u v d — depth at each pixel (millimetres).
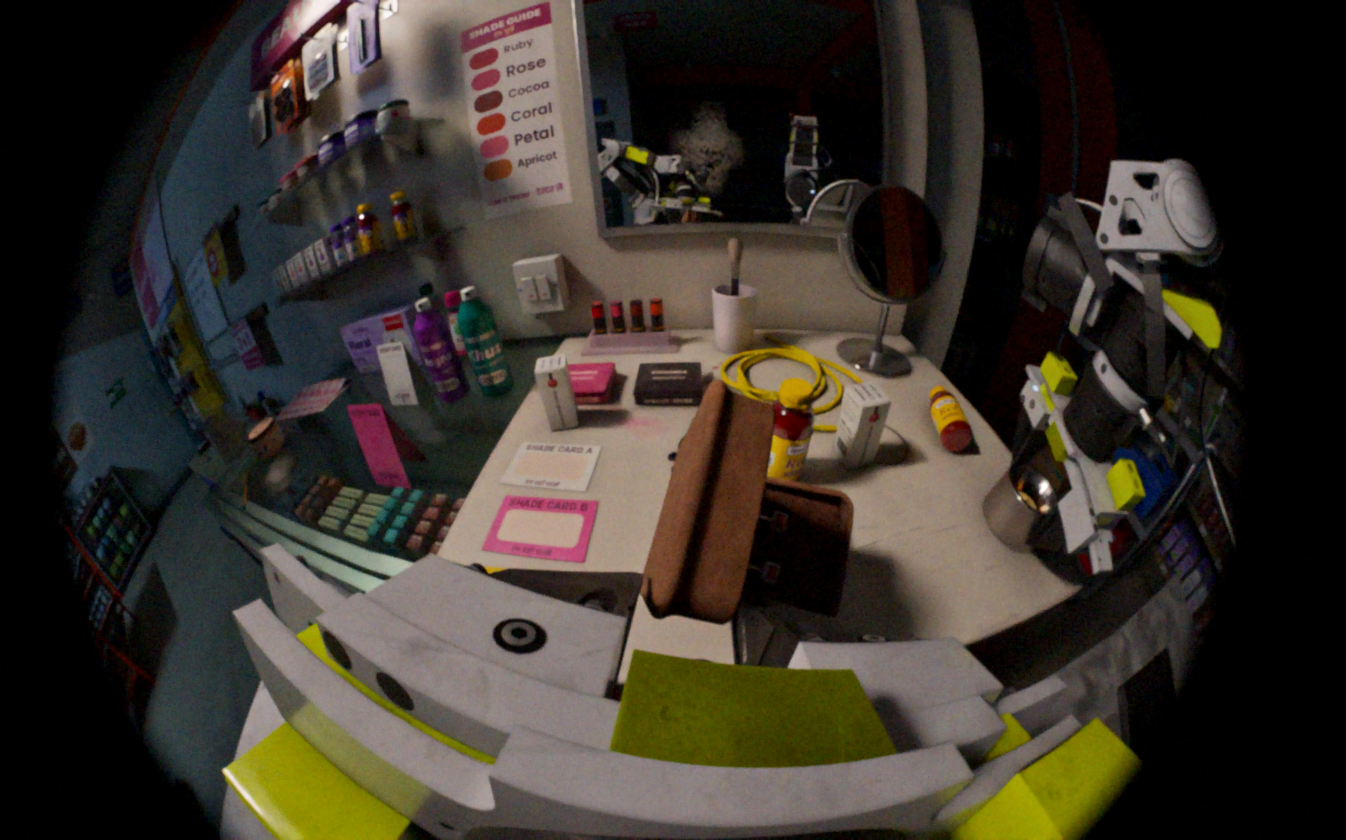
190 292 511
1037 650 560
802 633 69
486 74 317
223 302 569
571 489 302
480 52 292
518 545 256
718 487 98
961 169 331
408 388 443
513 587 57
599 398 402
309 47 155
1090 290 83
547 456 340
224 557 1044
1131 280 50
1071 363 921
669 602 84
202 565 931
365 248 404
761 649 70
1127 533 469
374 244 407
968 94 240
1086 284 84
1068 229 92
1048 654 520
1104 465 101
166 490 1310
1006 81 538
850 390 264
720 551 91
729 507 96
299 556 51
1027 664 545
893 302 396
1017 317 1230
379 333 524
